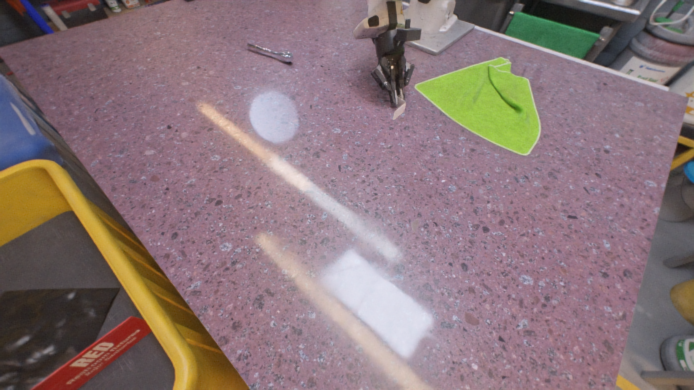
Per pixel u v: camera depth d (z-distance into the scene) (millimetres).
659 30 1285
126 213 522
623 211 541
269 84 784
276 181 574
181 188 559
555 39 1314
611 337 408
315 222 516
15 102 942
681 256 1376
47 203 851
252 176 581
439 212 533
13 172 756
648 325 1269
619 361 390
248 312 420
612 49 1674
